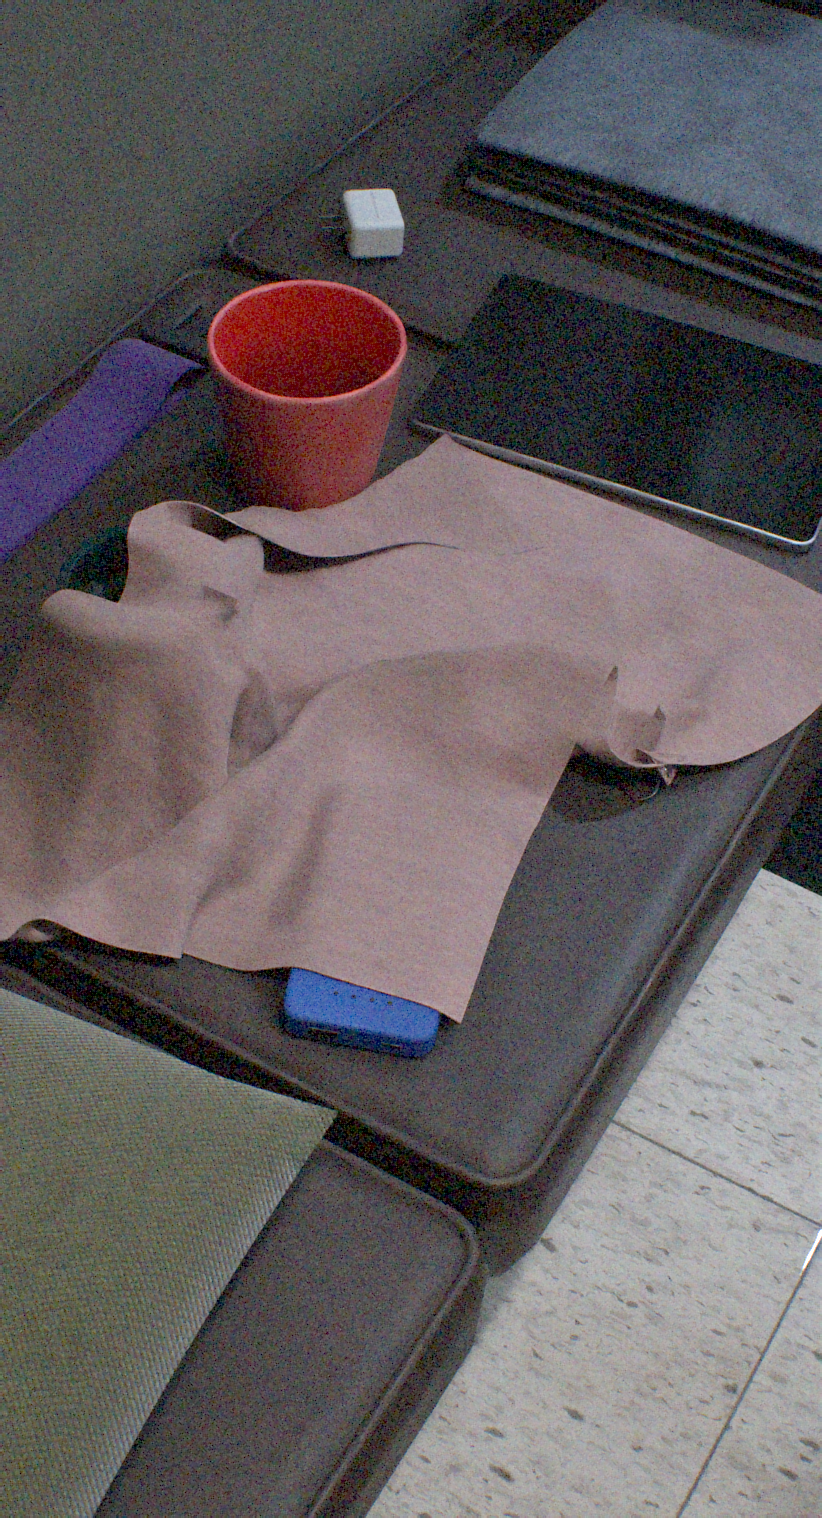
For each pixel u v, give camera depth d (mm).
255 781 909
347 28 1363
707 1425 1222
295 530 1025
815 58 1391
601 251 1284
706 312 1246
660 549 1089
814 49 1400
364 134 1371
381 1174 828
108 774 898
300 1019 854
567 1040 874
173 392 1151
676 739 991
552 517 1101
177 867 883
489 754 962
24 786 934
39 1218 682
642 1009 901
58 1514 647
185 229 1289
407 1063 860
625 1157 1352
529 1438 1210
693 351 1203
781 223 1232
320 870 906
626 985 899
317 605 1007
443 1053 864
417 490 1100
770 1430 1222
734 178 1261
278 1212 807
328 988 864
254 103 1295
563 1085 861
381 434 1062
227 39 1228
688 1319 1272
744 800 979
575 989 892
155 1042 886
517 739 962
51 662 904
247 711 931
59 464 1099
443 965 875
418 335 1226
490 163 1301
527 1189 837
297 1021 855
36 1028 750
